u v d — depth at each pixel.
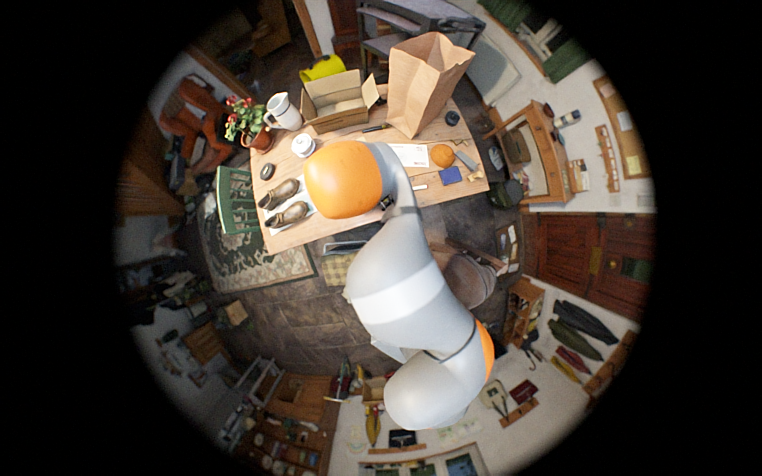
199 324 1.077
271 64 0.929
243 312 1.323
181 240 1.176
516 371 0.952
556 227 0.878
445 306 0.138
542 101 0.481
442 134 0.538
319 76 0.805
